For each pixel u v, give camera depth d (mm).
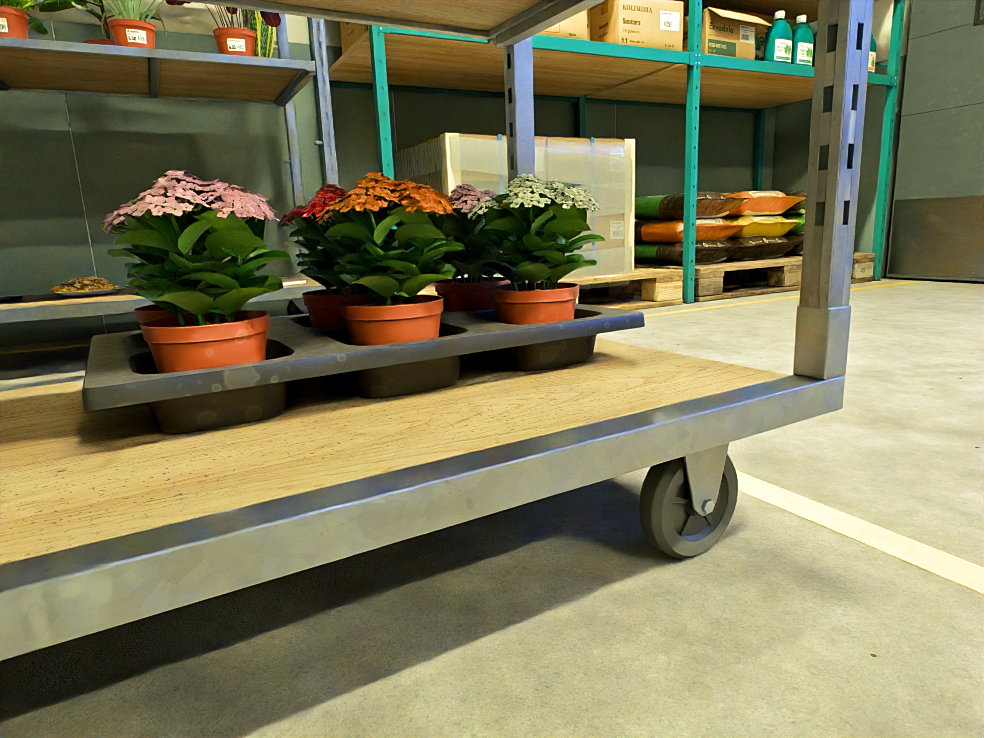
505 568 660
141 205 477
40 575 309
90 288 1961
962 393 1217
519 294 695
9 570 316
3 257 2229
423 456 453
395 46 2150
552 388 626
